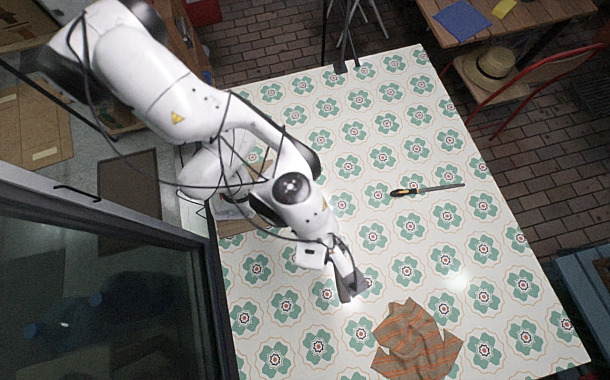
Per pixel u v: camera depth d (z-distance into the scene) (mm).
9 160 1942
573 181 1789
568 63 1170
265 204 481
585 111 1958
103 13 401
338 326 893
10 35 1193
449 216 1003
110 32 355
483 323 885
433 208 1015
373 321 895
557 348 857
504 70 1430
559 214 1720
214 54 2221
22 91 2141
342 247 591
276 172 509
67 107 1577
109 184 1861
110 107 1750
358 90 1197
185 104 394
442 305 906
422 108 1158
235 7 2390
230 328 902
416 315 880
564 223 1700
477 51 1568
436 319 893
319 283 939
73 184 1874
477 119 1960
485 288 920
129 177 1875
